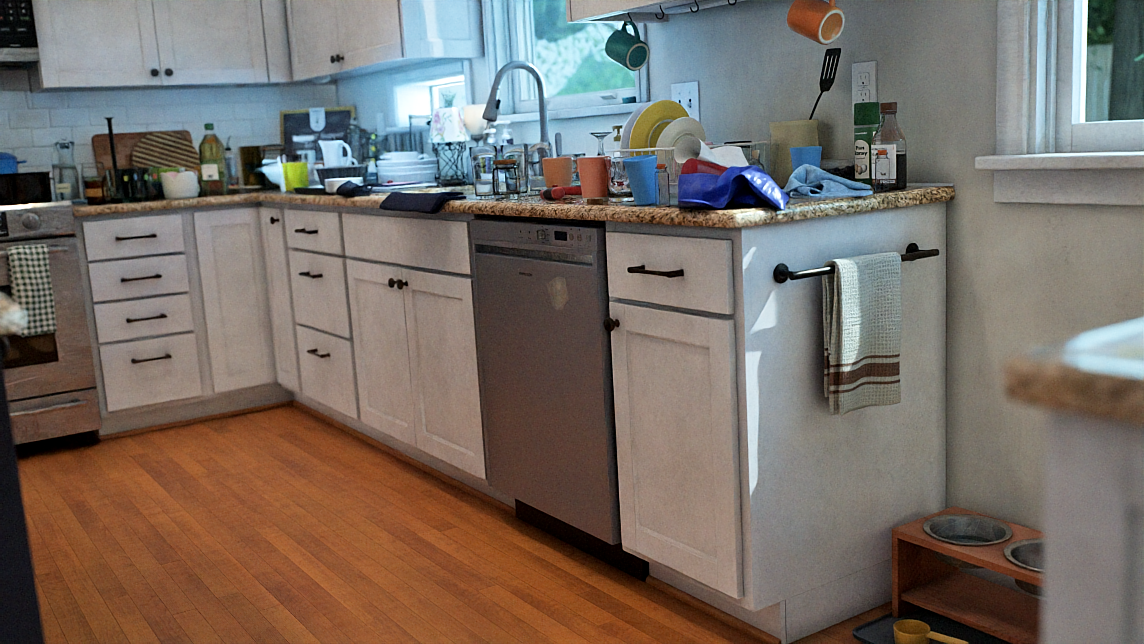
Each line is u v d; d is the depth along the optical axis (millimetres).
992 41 2232
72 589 2770
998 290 2305
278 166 4478
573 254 2561
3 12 4024
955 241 2377
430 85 4690
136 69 4377
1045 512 779
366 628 2445
